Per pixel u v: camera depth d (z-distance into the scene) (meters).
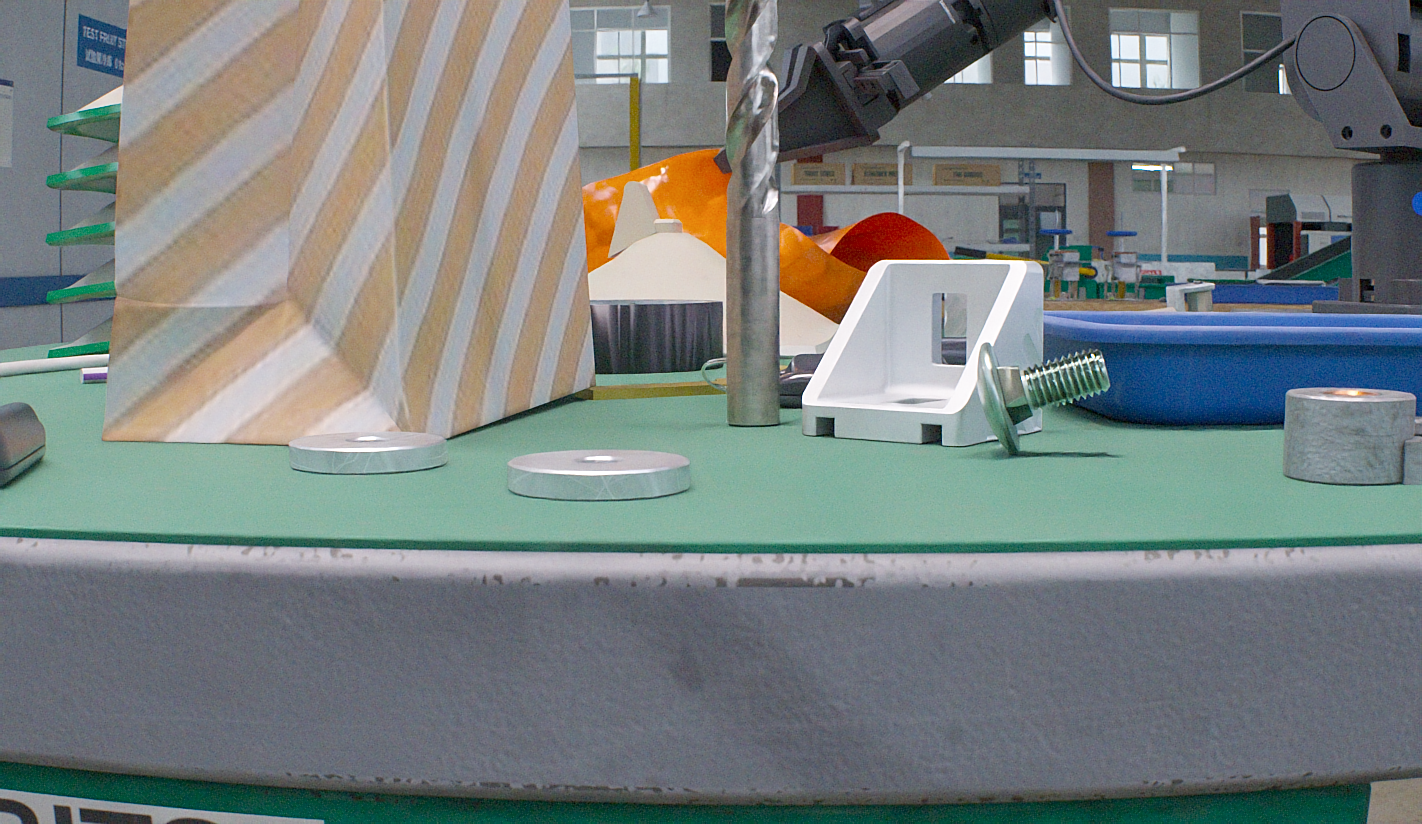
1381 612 0.211
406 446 0.292
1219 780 0.215
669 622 0.217
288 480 0.280
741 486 0.273
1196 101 30.252
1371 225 0.587
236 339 0.350
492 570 0.219
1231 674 0.213
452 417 0.351
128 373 0.344
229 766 0.223
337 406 0.339
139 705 0.223
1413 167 0.569
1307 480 0.268
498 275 0.389
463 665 0.219
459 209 0.366
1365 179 0.589
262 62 0.346
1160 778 0.215
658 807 0.251
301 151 0.346
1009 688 0.215
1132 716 0.214
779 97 0.807
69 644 0.223
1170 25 31.664
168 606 0.221
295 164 0.348
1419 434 0.268
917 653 0.215
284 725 0.222
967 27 0.800
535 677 0.219
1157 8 31.610
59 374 0.583
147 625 0.221
